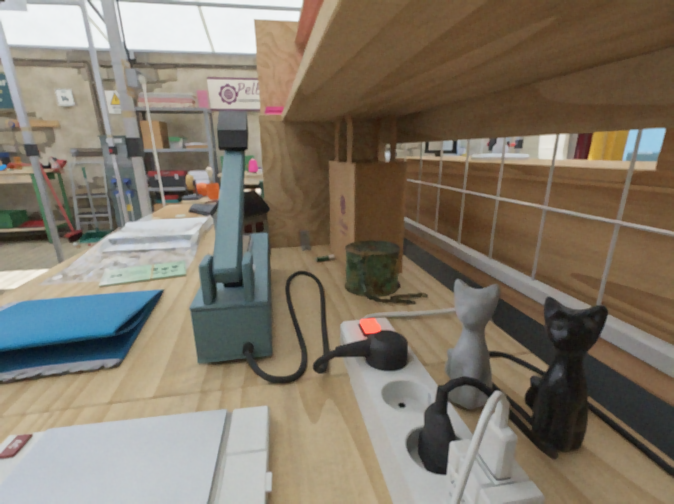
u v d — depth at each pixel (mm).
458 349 313
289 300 540
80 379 371
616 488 246
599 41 218
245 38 3997
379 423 256
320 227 863
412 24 181
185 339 446
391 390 295
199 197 1745
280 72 1133
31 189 4401
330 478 255
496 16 173
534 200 525
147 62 4199
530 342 595
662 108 239
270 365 389
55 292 604
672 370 311
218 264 362
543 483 249
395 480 227
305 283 627
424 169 889
